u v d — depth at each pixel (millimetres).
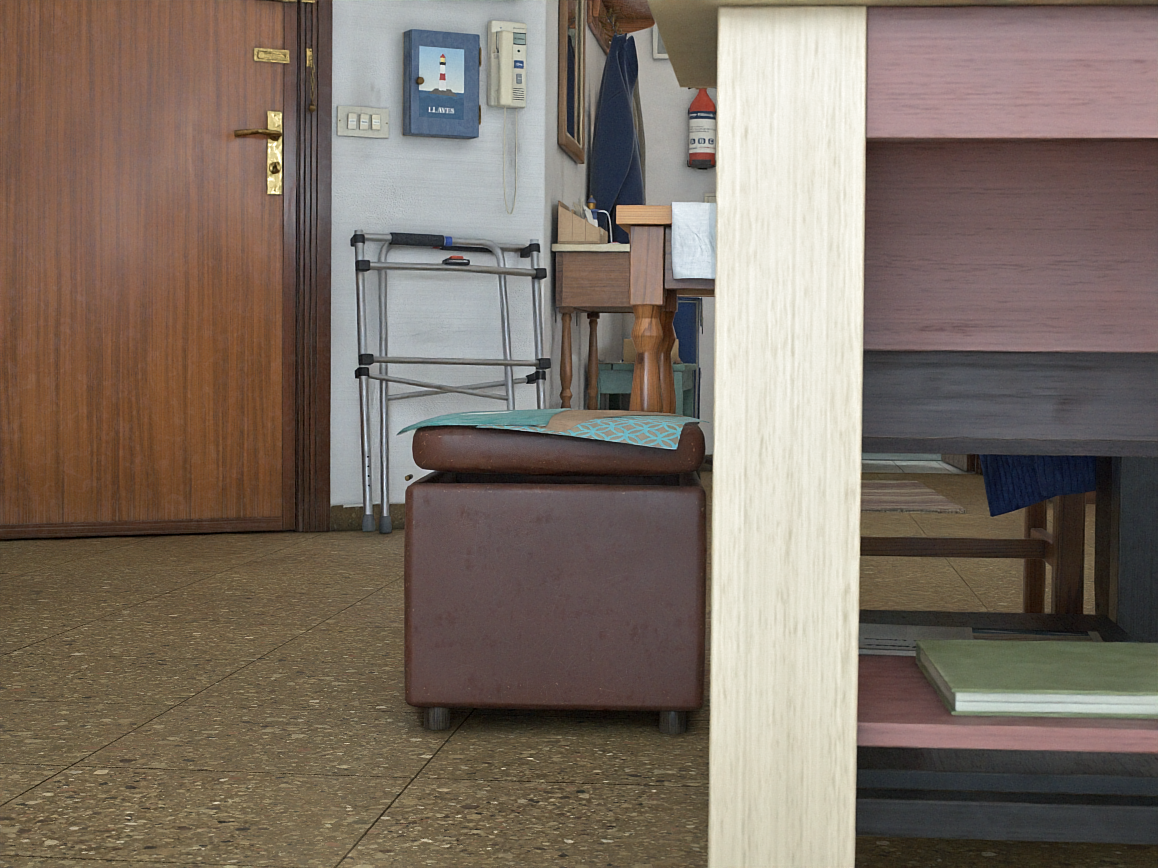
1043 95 1117
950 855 1877
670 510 2447
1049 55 1115
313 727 2500
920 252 1433
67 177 4956
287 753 2335
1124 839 1496
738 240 1134
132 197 5030
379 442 5349
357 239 5198
